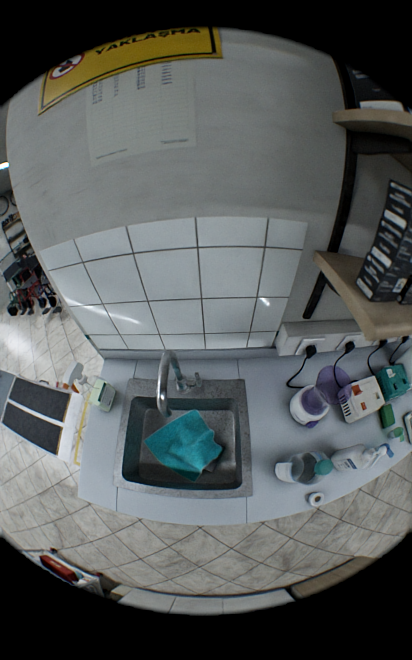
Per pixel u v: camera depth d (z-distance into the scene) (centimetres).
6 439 93.2
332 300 49.2
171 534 66.7
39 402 129.7
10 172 15.7
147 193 29.5
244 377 65.0
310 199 28.7
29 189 22.1
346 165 20.2
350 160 19.2
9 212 211.6
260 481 39.5
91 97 9.9
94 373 165.2
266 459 44.3
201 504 35.6
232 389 61.9
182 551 54.5
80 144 18.6
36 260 225.8
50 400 134.4
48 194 25.1
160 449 60.3
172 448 59.2
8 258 250.8
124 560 38.1
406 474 48.6
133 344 66.3
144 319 56.1
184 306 52.1
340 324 53.5
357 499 60.2
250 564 40.0
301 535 53.3
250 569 35.2
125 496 35.9
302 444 45.7
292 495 34.1
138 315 54.8
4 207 188.9
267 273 43.4
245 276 44.4
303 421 48.2
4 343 194.5
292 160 23.2
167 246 38.6
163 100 14.6
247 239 37.1
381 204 24.3
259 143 21.6
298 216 32.1
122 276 44.2
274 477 39.7
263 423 52.8
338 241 33.6
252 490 37.7
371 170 19.0
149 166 25.3
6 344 192.9
